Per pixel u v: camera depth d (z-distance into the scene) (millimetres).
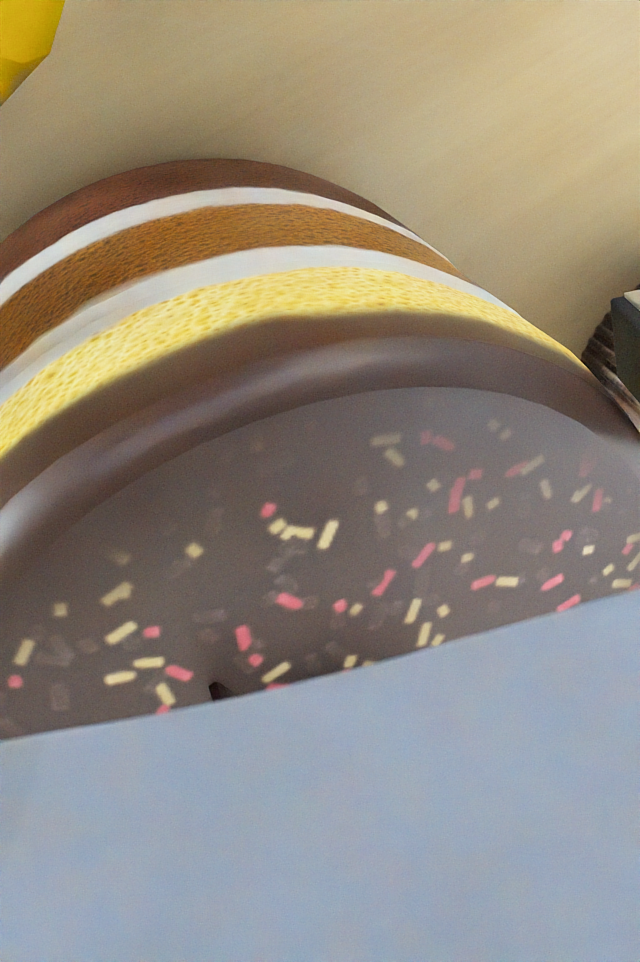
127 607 72
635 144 180
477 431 85
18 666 69
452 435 83
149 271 94
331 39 144
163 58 132
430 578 87
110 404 72
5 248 120
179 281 91
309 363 76
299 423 75
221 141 140
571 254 180
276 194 120
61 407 74
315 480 78
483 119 161
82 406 73
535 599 94
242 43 137
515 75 162
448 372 81
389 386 79
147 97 133
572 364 95
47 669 70
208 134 139
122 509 70
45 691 70
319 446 77
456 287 104
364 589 83
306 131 146
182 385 73
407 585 86
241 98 140
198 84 136
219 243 99
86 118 130
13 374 86
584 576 97
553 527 93
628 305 107
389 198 157
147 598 73
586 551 96
